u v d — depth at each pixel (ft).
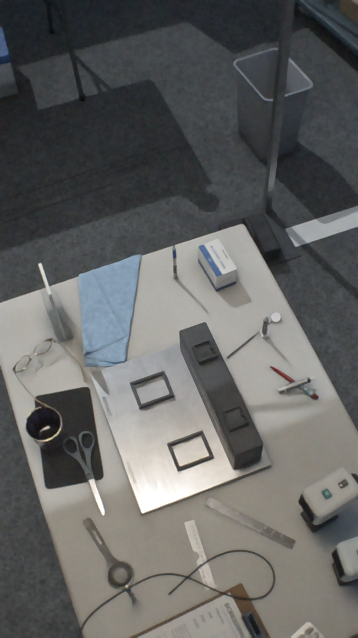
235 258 6.186
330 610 4.619
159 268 6.153
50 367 5.676
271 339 5.751
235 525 4.963
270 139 8.399
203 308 5.926
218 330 5.810
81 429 5.376
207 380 5.176
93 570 4.820
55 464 5.232
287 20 6.835
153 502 5.032
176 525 4.977
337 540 4.875
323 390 5.497
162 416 5.384
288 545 4.867
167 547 4.894
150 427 5.339
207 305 5.940
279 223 9.437
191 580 4.766
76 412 5.452
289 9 6.721
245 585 4.735
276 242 8.965
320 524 4.897
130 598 4.711
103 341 5.764
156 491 5.074
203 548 4.879
